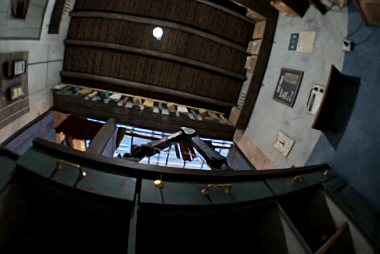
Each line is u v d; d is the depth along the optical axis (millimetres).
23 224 184
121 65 1903
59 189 276
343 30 649
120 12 1624
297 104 1218
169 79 2094
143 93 2102
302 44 1157
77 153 396
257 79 1804
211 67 2054
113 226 352
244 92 1952
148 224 362
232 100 2376
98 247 424
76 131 2538
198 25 1875
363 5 290
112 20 1645
